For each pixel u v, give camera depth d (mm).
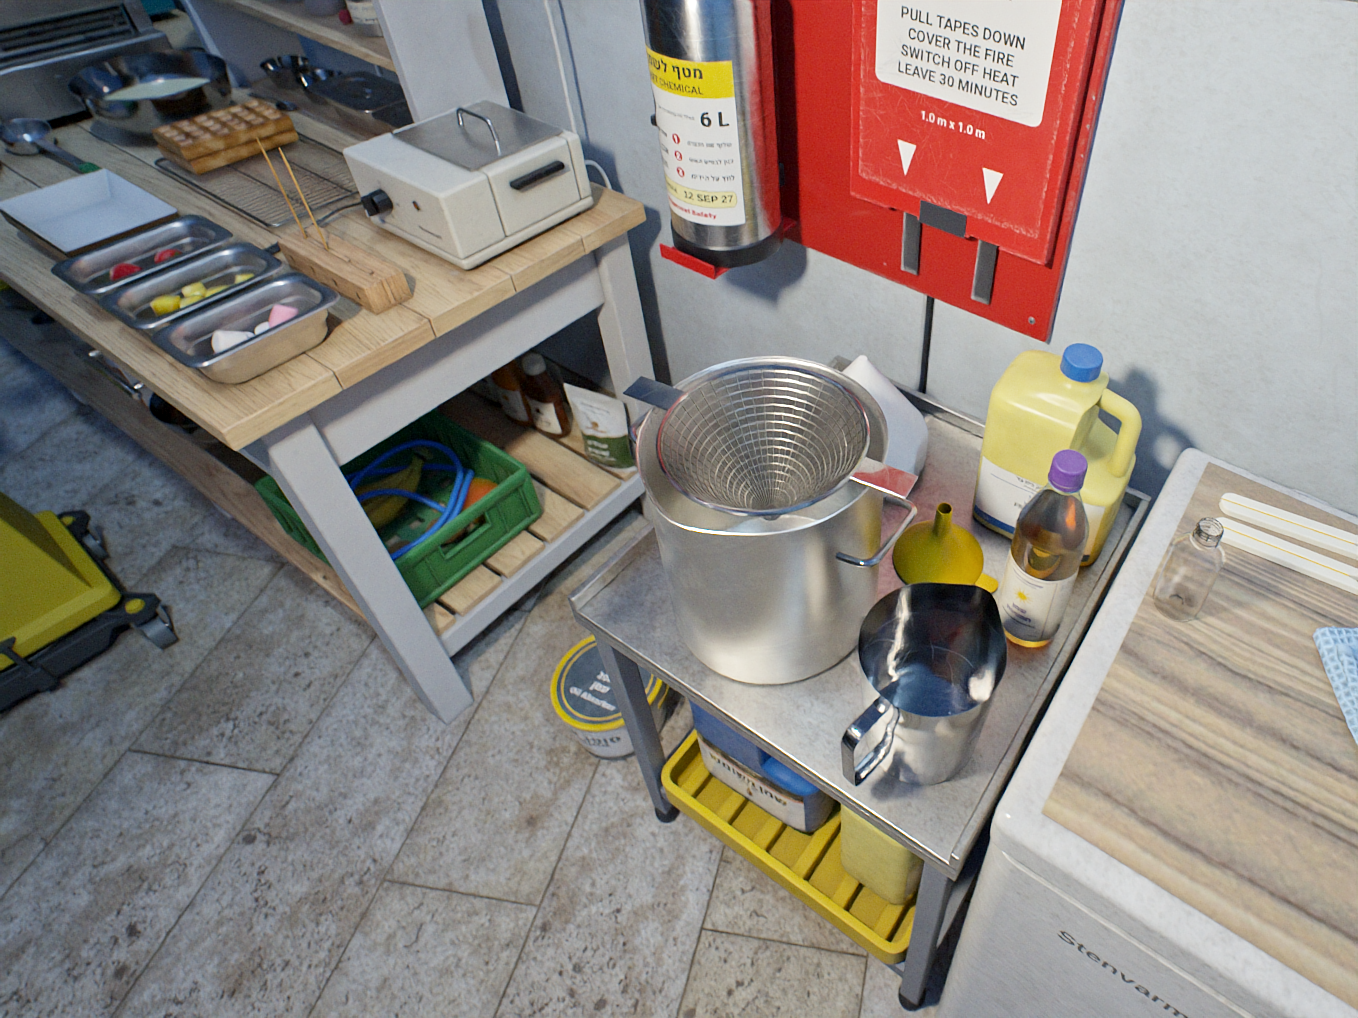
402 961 1249
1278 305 971
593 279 1425
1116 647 766
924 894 935
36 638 1451
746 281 1465
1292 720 721
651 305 1665
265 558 1759
